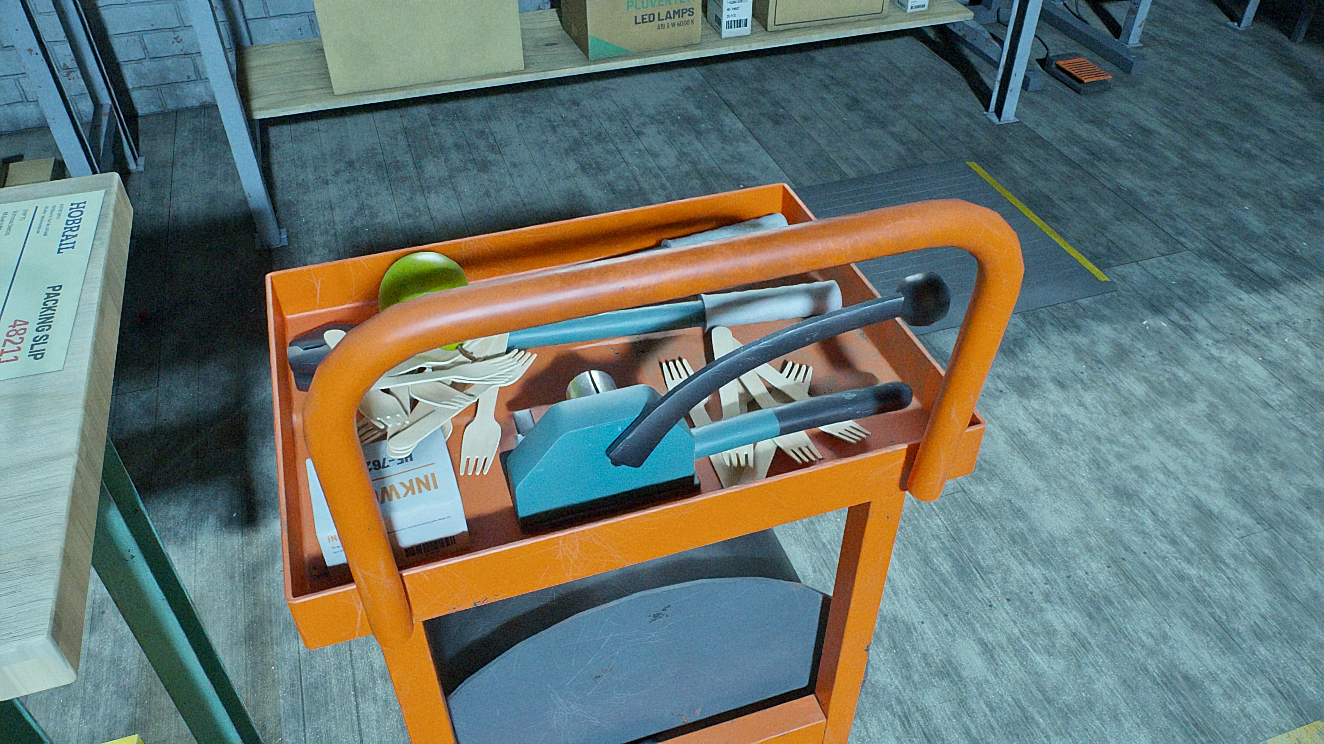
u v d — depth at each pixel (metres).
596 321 0.815
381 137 2.622
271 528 1.617
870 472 0.682
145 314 2.017
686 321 0.828
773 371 0.793
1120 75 2.923
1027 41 2.553
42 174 2.349
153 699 1.384
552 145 2.592
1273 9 3.314
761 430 0.698
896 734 1.348
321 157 2.540
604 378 0.696
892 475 0.692
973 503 1.662
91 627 1.473
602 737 0.914
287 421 0.733
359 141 2.605
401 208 2.356
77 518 0.525
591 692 0.860
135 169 2.483
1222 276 2.157
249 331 2.003
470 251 0.875
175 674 1.006
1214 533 1.615
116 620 1.482
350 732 1.348
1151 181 2.462
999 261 0.520
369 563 0.527
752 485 0.650
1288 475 1.713
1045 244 2.226
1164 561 1.572
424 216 2.330
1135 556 1.579
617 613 0.800
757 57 3.011
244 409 1.830
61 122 1.985
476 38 2.382
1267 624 1.483
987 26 3.198
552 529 0.680
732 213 0.942
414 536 0.642
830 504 0.690
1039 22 3.224
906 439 0.747
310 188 2.424
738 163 2.523
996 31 3.167
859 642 0.866
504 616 0.853
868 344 0.832
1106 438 1.780
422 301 0.431
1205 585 1.537
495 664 0.790
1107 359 1.945
